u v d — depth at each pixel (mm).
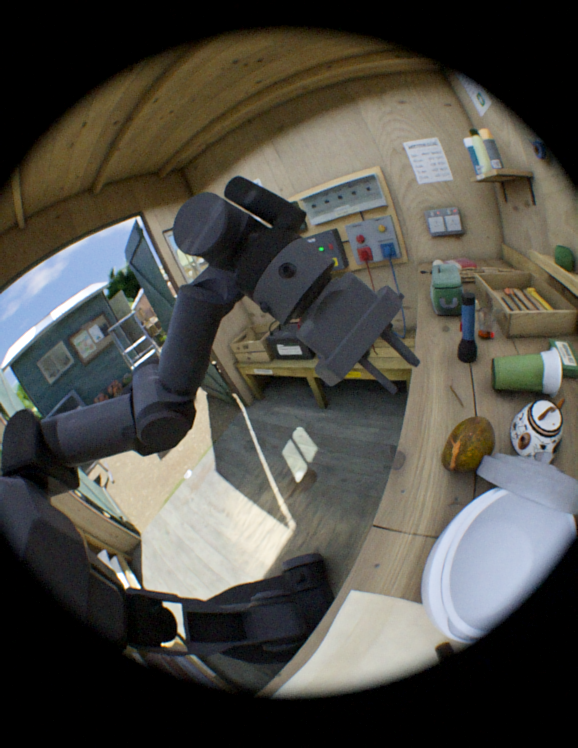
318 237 1224
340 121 738
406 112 534
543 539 61
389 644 85
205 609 252
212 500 1347
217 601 595
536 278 405
